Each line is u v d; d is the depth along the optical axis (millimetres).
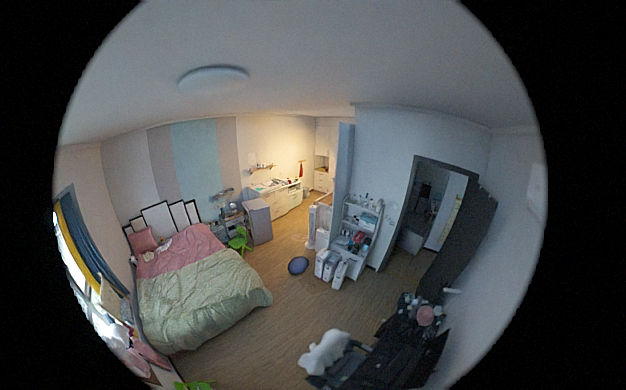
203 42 320
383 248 2210
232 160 3230
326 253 2230
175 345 669
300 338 1385
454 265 931
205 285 1460
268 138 3803
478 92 306
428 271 1754
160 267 1573
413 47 305
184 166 2433
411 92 884
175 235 2227
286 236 3461
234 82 747
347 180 2216
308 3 199
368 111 1791
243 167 3498
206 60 481
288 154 4492
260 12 230
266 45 466
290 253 2960
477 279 540
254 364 953
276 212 3943
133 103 549
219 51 434
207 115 2442
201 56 425
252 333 1400
